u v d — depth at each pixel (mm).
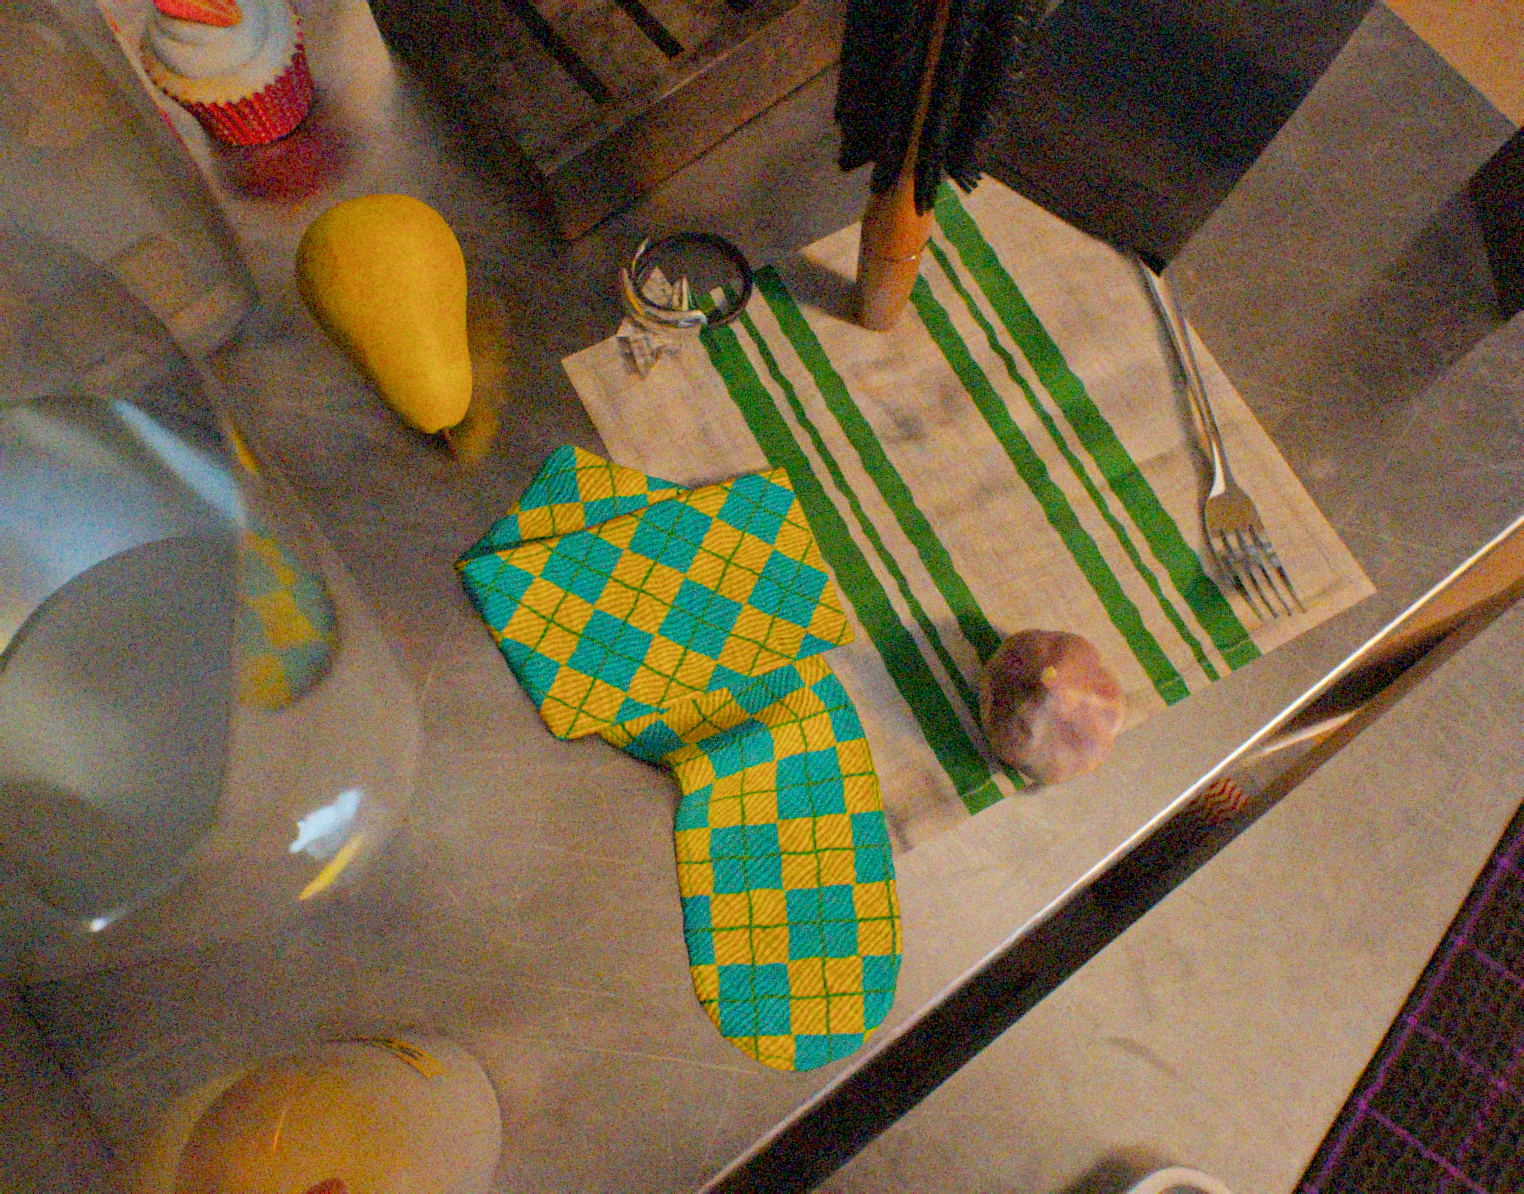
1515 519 502
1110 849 464
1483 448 511
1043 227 536
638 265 522
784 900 455
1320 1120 438
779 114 553
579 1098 438
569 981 449
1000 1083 440
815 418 510
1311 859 463
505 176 543
